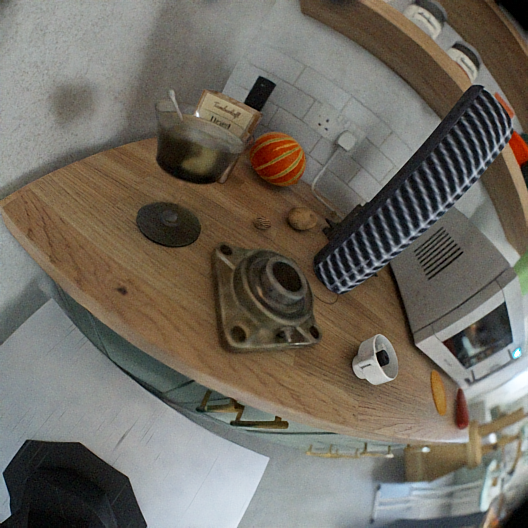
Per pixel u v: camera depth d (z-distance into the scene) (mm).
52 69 97
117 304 144
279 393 163
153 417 241
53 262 131
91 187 196
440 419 243
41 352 204
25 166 151
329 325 249
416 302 371
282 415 175
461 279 277
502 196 276
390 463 983
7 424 107
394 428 187
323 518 591
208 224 254
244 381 157
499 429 482
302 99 448
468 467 482
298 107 466
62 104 147
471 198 409
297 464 821
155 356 162
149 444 212
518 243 300
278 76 422
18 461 82
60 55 91
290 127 510
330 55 344
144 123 328
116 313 140
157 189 249
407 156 438
